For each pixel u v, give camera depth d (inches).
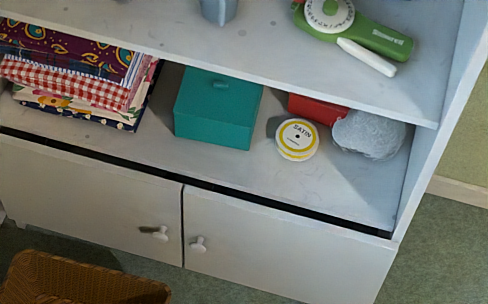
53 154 63.94
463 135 74.99
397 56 51.78
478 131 73.95
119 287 71.91
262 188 62.76
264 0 54.15
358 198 62.74
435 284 78.47
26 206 72.74
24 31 57.58
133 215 68.44
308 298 72.49
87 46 57.25
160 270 77.83
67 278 72.82
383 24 53.67
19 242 78.50
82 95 60.84
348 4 52.75
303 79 51.29
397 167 64.20
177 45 52.08
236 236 66.50
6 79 65.94
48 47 57.48
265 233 64.73
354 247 62.68
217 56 51.82
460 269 79.33
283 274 69.89
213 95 62.57
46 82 60.76
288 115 66.02
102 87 60.38
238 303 76.64
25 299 73.60
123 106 61.73
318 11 52.38
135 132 64.31
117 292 72.67
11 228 79.15
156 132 64.68
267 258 68.23
